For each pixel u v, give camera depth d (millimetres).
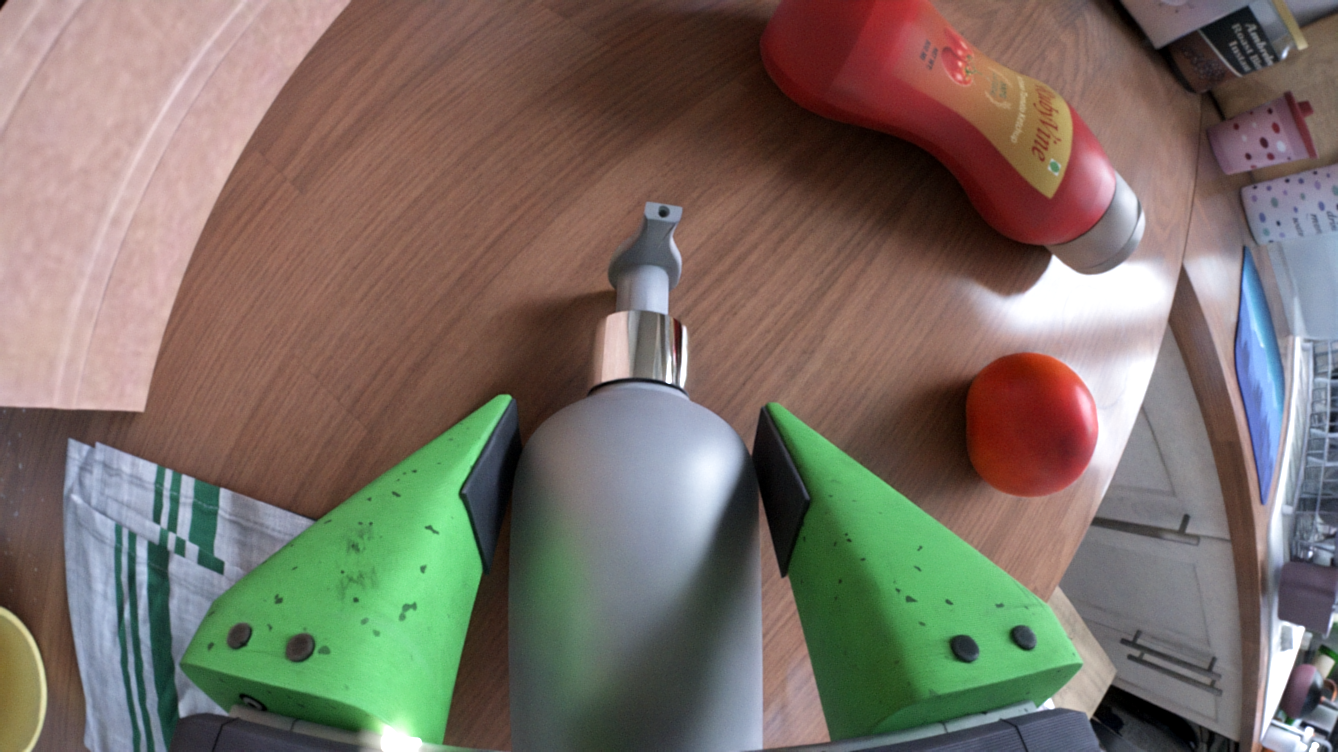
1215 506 372
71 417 87
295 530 120
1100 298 198
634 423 93
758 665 101
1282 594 328
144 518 100
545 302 138
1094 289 196
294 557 57
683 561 89
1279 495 327
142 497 101
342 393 125
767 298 154
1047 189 126
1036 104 118
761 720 101
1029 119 119
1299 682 513
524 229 134
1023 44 177
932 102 119
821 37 105
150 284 87
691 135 142
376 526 66
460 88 121
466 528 80
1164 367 330
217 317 108
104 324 71
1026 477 146
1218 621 476
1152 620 661
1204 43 175
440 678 64
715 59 140
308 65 102
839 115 129
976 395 157
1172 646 641
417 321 129
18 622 67
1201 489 379
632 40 132
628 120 137
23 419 74
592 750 79
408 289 127
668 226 108
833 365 162
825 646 76
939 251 169
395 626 54
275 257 112
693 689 84
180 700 105
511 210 132
